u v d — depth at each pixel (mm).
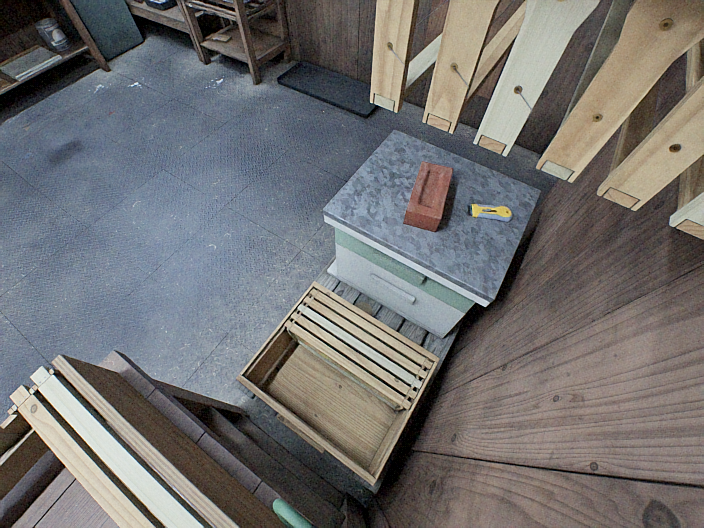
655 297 311
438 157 1066
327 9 2294
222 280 1686
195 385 1414
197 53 2757
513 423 460
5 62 2403
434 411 1024
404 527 659
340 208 947
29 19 2501
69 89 2598
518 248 1175
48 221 1877
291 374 1140
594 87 170
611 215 522
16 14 2420
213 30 3085
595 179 710
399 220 927
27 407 439
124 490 398
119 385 555
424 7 1939
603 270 449
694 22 131
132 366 626
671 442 213
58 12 2636
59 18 2662
